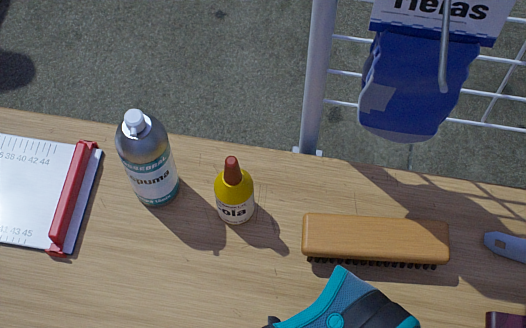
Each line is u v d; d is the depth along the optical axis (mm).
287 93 1692
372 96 637
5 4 1801
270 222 794
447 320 749
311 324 674
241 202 736
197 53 1739
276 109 1675
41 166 814
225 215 770
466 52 556
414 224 748
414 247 738
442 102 625
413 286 764
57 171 812
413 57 571
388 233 744
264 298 759
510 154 1625
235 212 755
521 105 1677
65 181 779
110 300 759
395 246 739
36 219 788
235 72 1717
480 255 778
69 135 840
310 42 693
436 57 566
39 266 774
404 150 1630
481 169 1610
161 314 752
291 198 806
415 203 803
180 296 760
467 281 766
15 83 1706
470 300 758
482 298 759
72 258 778
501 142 1638
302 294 761
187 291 762
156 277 769
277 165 823
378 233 744
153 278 768
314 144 879
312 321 674
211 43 1751
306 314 678
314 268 773
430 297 759
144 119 670
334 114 1668
